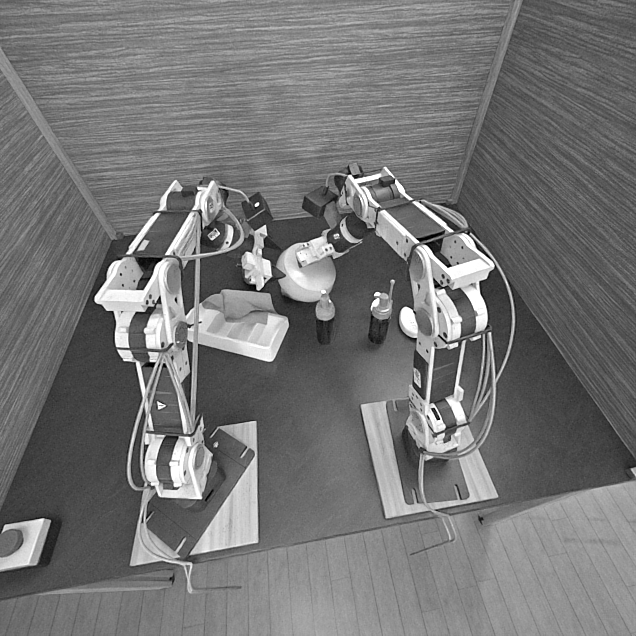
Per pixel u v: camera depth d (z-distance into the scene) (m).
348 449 0.720
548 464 0.695
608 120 0.667
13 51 0.788
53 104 0.878
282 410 0.778
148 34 0.801
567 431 0.738
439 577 1.217
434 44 0.906
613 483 0.673
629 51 0.613
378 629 1.132
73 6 0.746
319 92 0.952
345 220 0.666
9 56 0.793
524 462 0.698
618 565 1.231
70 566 0.598
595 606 1.161
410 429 0.646
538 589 1.192
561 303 0.845
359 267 1.084
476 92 1.017
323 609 1.166
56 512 0.652
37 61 0.808
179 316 0.485
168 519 0.623
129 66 0.842
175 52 0.835
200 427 0.570
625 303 0.680
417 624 1.138
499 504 0.651
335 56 0.893
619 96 0.640
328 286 0.820
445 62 0.943
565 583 1.201
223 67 0.873
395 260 1.103
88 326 0.945
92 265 1.059
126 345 0.449
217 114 0.955
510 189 0.982
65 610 1.174
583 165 0.735
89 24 0.773
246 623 1.146
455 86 0.995
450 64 0.949
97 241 1.103
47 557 0.597
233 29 0.818
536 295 0.930
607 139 0.674
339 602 1.177
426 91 0.993
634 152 0.626
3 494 0.668
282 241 1.174
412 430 0.640
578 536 1.290
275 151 1.060
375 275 1.059
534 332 0.910
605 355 0.740
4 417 0.691
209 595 1.194
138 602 1.185
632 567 1.227
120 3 0.754
